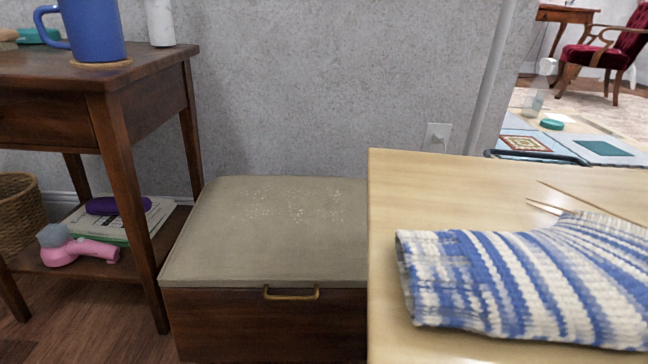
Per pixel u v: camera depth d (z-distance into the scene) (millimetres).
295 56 876
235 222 597
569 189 356
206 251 544
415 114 948
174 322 578
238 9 823
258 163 1025
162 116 706
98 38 532
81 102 522
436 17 829
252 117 955
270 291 552
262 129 972
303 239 569
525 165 404
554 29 3974
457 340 190
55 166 1033
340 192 704
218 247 549
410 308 201
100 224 839
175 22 837
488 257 219
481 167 392
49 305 852
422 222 290
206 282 537
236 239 562
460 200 325
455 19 831
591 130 1472
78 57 543
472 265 212
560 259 218
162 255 798
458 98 926
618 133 1458
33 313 828
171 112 745
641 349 179
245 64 886
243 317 579
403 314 204
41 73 494
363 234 590
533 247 232
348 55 874
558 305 189
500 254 222
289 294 558
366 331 612
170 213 944
